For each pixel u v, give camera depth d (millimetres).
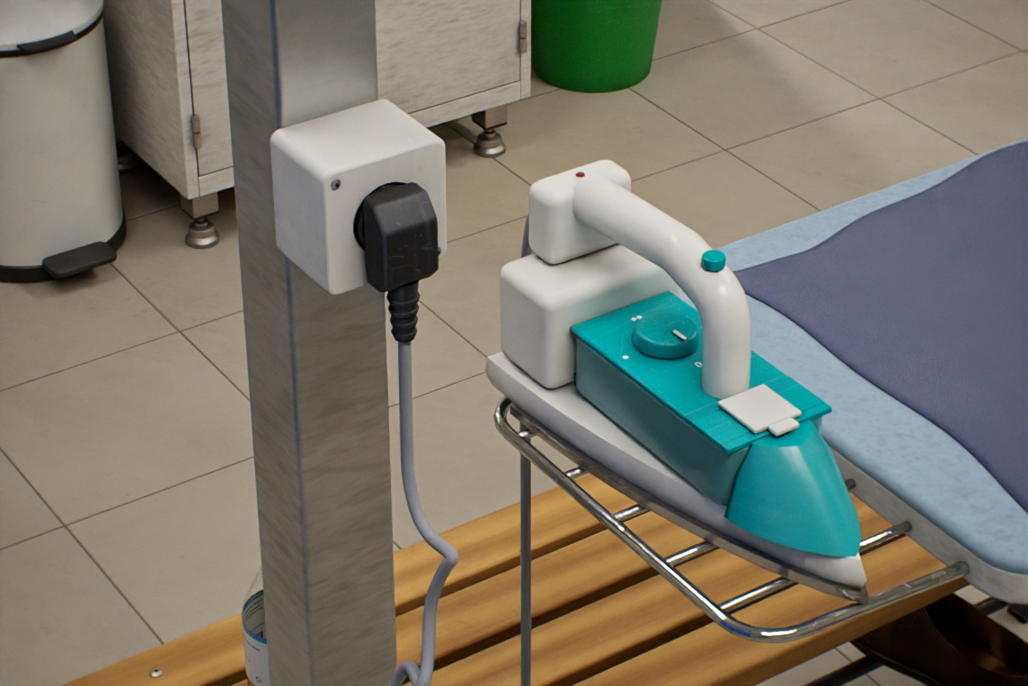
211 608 2629
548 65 3689
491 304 3165
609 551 2019
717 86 3706
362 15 1196
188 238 3290
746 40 3845
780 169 3480
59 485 2821
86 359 3051
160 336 3097
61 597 2645
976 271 1498
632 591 1974
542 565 2003
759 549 1272
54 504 2790
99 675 1884
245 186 1259
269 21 1171
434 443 2894
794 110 3638
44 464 2857
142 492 2810
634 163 3495
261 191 1243
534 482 2827
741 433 1257
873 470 1325
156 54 3134
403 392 1236
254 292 1293
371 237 1179
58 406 2961
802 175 3465
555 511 2066
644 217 1301
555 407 1356
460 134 3574
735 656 1904
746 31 3875
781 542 1247
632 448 1321
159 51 3122
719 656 1904
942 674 2237
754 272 1494
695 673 1887
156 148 3236
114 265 3249
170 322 3128
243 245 1286
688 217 3361
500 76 3407
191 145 3158
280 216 1217
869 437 1347
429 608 1271
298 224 1201
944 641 2225
